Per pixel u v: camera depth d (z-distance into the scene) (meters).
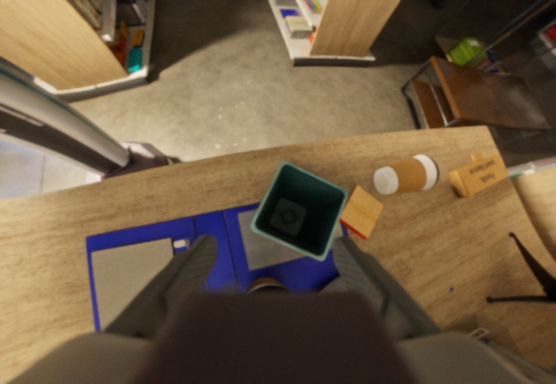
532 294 0.337
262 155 0.310
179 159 1.179
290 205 0.291
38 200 0.233
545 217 0.569
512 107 1.282
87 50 0.864
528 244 0.370
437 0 2.289
